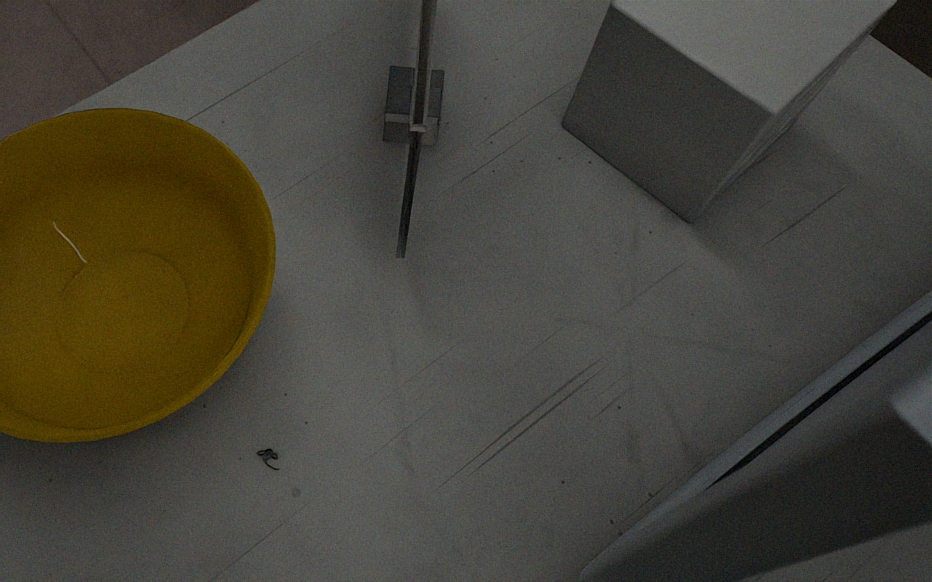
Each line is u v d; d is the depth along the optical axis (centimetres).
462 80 51.5
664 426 42.5
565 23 53.3
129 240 45.8
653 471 41.6
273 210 47.7
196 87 51.4
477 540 40.3
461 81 51.5
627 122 45.7
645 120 44.6
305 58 52.3
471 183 48.4
